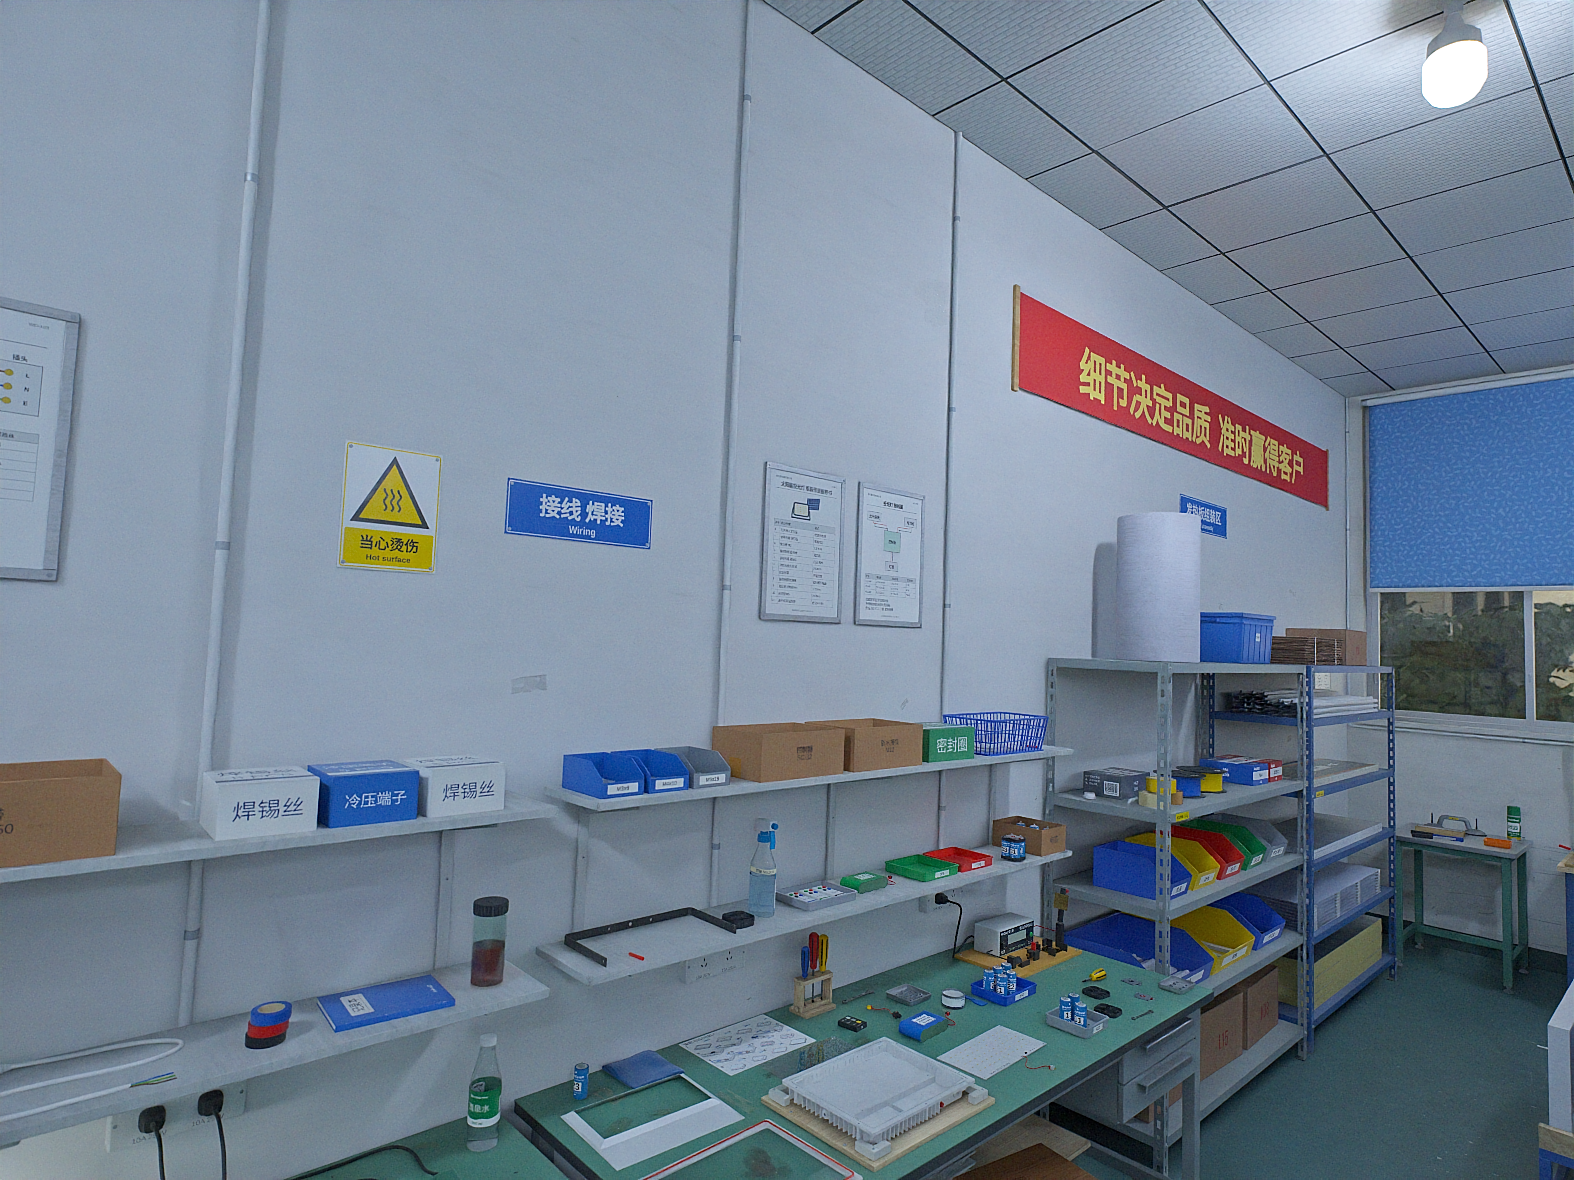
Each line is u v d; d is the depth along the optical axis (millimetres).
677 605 2354
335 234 1800
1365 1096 3756
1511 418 5650
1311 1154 3304
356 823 1585
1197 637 3576
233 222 1678
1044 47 2765
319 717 1759
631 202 2285
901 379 3006
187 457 1620
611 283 2239
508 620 2032
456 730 1945
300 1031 1566
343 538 1795
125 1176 1534
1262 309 4800
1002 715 3366
